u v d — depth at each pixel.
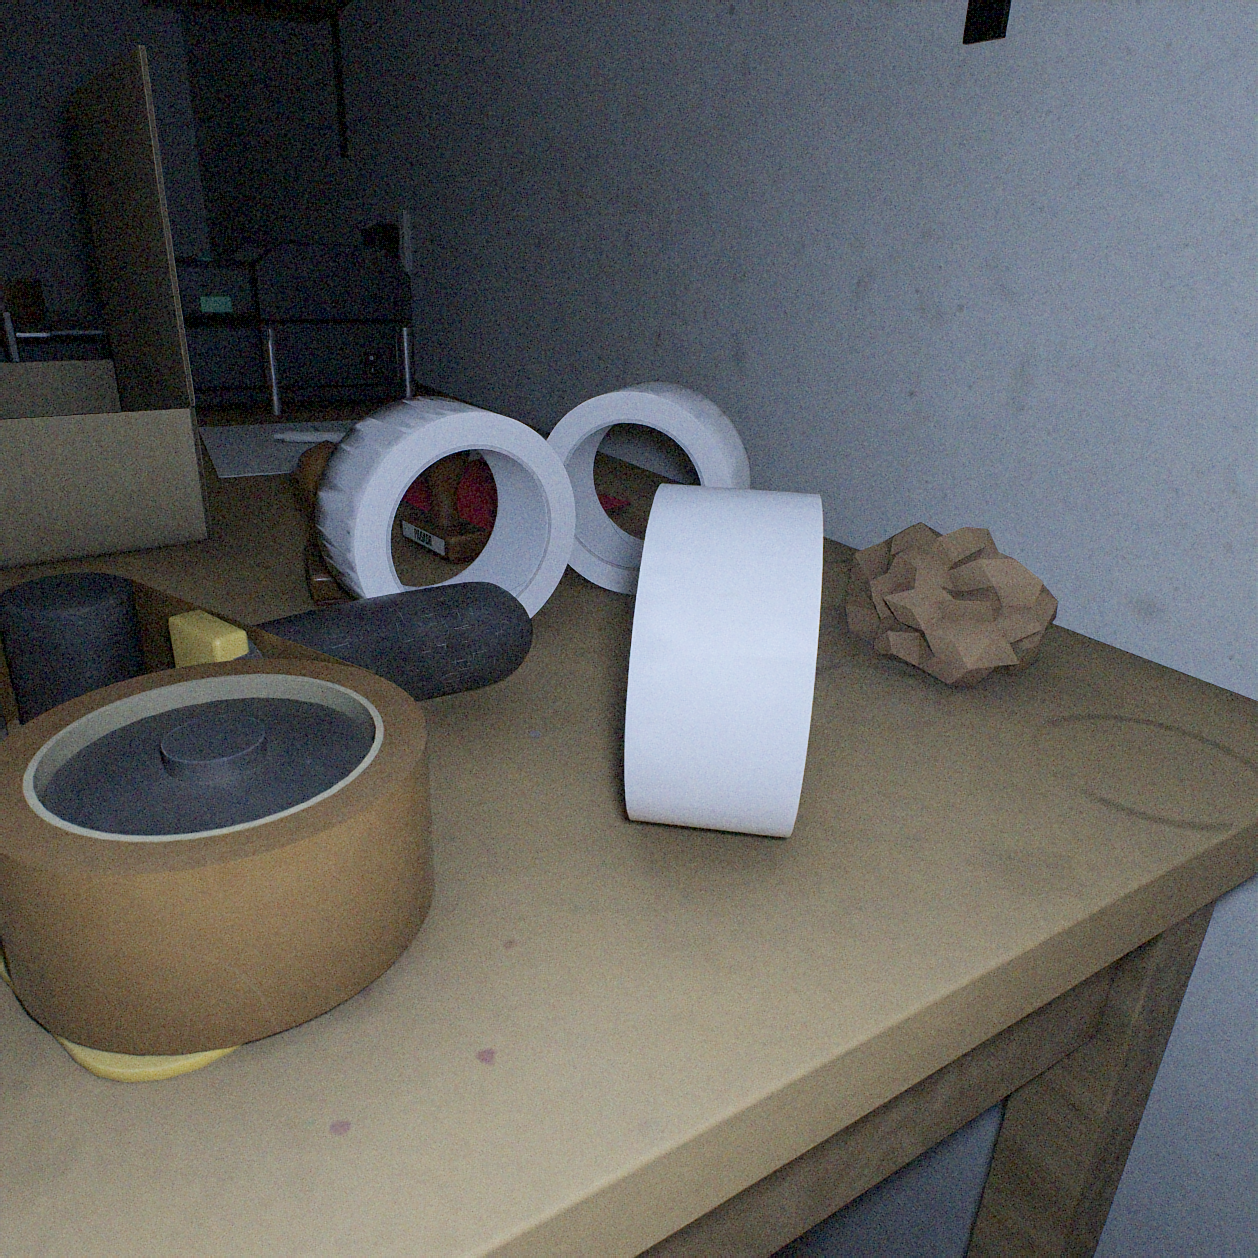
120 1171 0.183
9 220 2.069
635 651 0.242
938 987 0.237
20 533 0.494
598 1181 0.185
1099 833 0.304
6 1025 0.215
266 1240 0.171
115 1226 0.172
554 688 0.388
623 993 0.231
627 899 0.264
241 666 0.273
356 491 0.374
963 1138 0.618
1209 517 0.417
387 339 1.008
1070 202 0.446
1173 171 0.405
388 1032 0.217
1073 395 0.462
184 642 0.303
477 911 0.257
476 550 0.535
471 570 0.459
